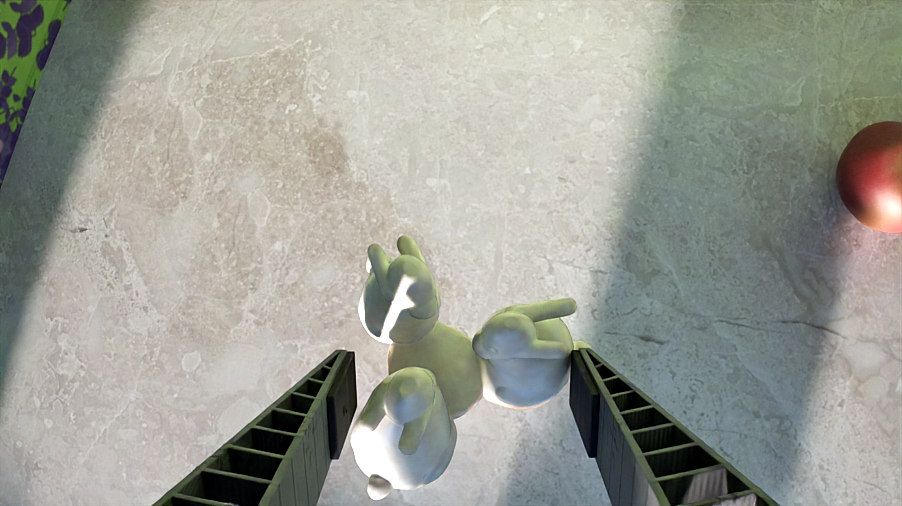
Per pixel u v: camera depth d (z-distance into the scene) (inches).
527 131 16.10
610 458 5.73
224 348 15.97
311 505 5.49
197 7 17.64
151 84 17.38
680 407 14.71
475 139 16.20
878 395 14.25
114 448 15.84
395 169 16.27
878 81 15.43
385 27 16.93
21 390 16.35
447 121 16.34
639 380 14.90
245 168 16.68
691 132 15.70
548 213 15.73
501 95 16.32
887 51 15.53
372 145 16.43
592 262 15.44
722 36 16.02
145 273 16.50
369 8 17.07
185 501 4.28
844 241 14.91
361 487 15.12
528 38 16.49
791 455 14.26
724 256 15.15
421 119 16.42
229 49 17.30
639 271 15.30
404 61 16.72
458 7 16.82
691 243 15.28
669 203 15.48
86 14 18.04
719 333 14.88
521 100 16.24
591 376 6.67
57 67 17.85
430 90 16.52
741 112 15.66
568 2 16.56
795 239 15.04
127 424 15.91
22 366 16.46
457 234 15.86
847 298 14.69
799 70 15.68
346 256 16.04
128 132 17.22
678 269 15.21
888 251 14.75
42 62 17.78
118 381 16.11
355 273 15.95
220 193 16.64
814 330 14.66
